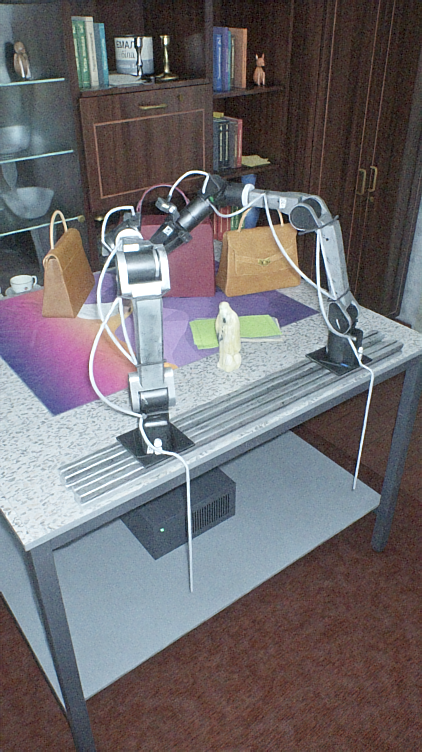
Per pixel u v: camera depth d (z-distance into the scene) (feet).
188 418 4.640
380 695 5.970
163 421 4.120
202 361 5.600
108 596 6.083
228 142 8.618
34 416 4.896
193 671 6.193
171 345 5.850
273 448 8.019
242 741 5.614
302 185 9.086
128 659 5.510
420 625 6.621
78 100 6.666
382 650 6.375
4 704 5.919
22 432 4.720
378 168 9.742
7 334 6.058
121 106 6.987
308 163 8.845
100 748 5.571
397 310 12.025
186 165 7.903
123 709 5.871
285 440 8.159
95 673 5.399
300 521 6.920
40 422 4.828
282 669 6.204
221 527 6.851
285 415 4.885
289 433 8.286
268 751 5.539
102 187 7.278
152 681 6.106
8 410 4.968
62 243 6.265
